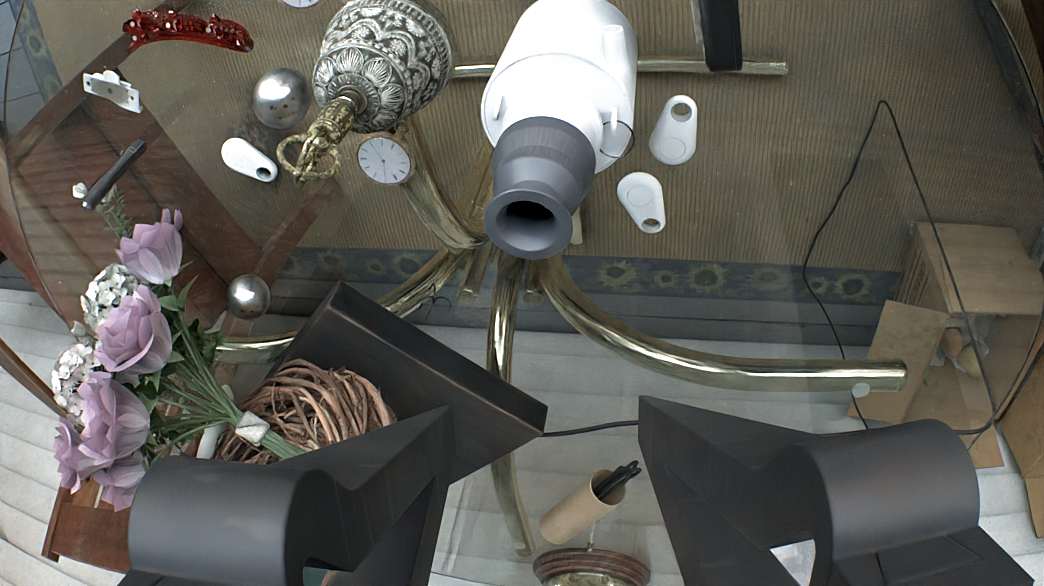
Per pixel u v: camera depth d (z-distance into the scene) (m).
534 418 0.633
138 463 0.503
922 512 0.057
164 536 0.057
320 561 0.066
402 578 0.097
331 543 0.068
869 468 0.060
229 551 0.057
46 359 1.766
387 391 0.622
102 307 0.499
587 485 0.712
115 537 0.963
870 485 0.058
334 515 0.070
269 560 0.057
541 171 0.273
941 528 0.057
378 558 0.100
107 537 0.978
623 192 0.455
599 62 0.308
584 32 0.325
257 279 0.578
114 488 0.478
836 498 0.058
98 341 0.465
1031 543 1.076
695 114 0.406
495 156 0.293
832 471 0.060
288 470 0.065
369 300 0.582
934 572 0.051
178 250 0.501
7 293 2.066
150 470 0.063
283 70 0.414
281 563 0.057
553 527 0.770
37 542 1.282
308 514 0.063
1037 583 1.002
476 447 0.666
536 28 0.332
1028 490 1.142
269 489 0.061
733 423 0.102
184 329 0.525
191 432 0.539
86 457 0.447
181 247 0.503
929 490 0.058
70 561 1.251
